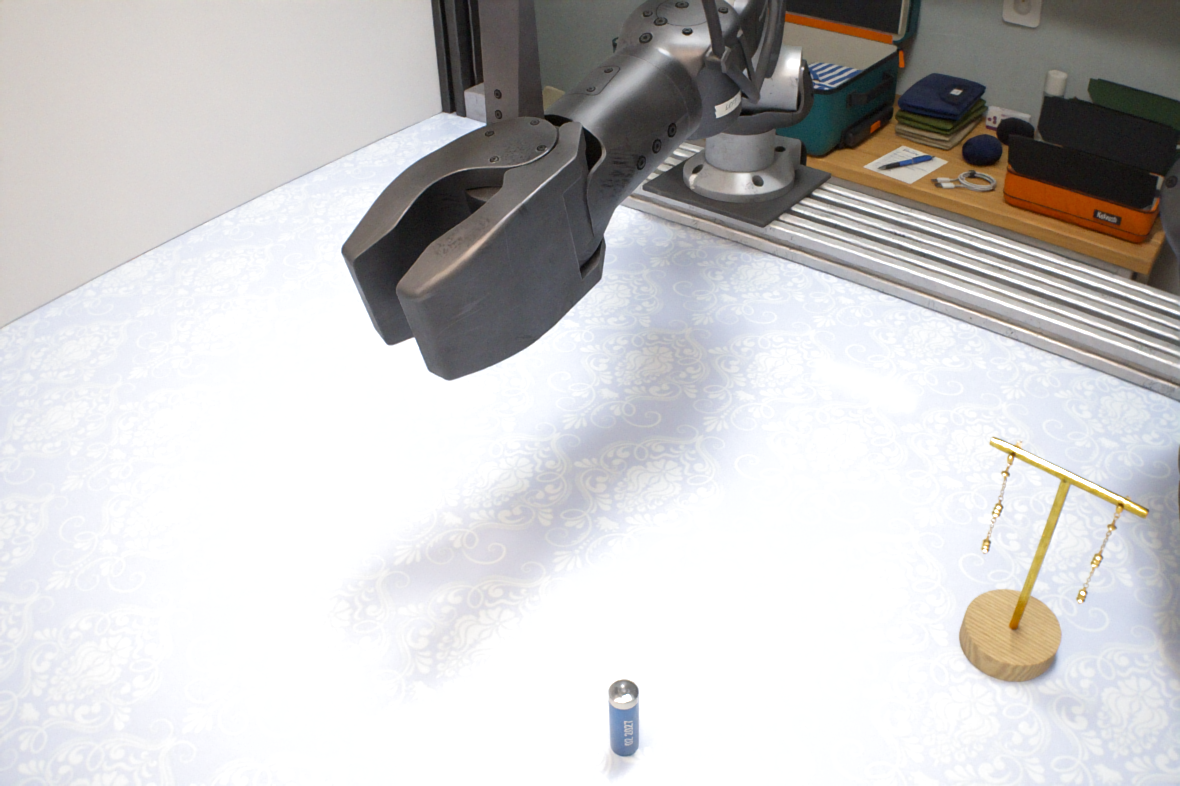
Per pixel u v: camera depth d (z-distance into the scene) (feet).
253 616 1.901
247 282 2.951
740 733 1.669
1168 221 1.717
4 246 2.723
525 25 1.569
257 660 1.813
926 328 2.649
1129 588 1.878
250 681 1.773
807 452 2.258
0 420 2.430
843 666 1.774
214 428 2.384
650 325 2.692
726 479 2.195
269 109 3.333
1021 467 2.188
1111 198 5.187
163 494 2.193
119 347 2.690
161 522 2.118
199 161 3.184
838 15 6.934
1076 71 6.244
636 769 1.618
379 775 1.614
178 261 3.080
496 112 1.678
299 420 2.402
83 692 1.740
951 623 1.840
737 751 1.639
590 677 1.778
